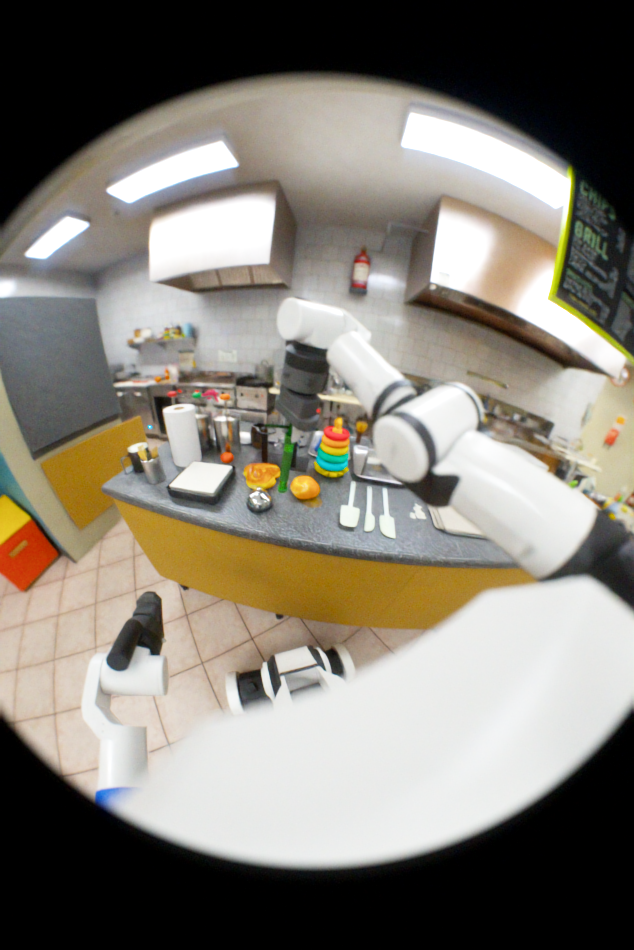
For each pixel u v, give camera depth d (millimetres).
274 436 1070
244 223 1164
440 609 729
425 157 521
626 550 55
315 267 1942
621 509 815
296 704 54
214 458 853
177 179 696
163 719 493
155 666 199
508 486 142
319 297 2139
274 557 637
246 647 893
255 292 2165
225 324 2413
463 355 2206
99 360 1010
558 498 113
